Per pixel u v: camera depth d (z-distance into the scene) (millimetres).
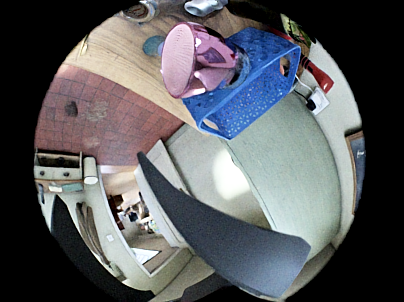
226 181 1447
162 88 166
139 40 58
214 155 1541
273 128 379
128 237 5423
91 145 867
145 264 1844
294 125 331
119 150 1340
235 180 1395
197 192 1622
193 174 1666
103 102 621
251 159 418
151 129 1426
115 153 1327
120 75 93
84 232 430
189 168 1701
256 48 79
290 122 340
